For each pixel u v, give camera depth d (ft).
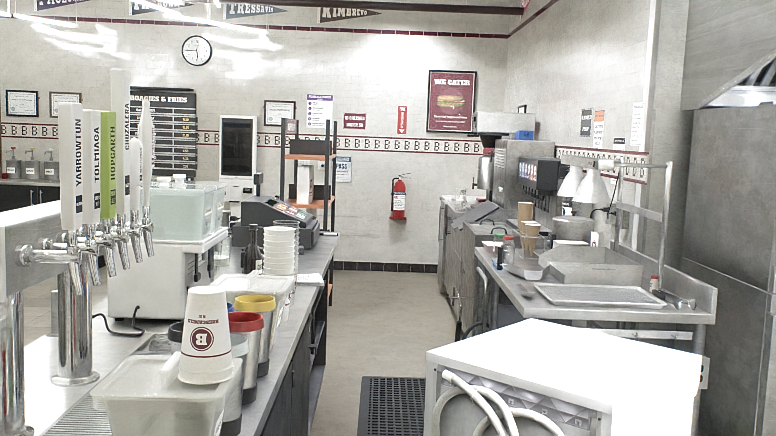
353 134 26.509
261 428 5.289
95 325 7.467
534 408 6.726
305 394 9.067
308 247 12.603
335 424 12.842
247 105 26.353
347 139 26.516
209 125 26.424
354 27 26.070
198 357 4.092
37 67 26.132
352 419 13.092
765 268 9.191
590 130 15.293
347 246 26.984
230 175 25.952
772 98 11.147
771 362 9.054
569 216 13.536
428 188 26.762
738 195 9.944
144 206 5.861
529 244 13.046
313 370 14.878
